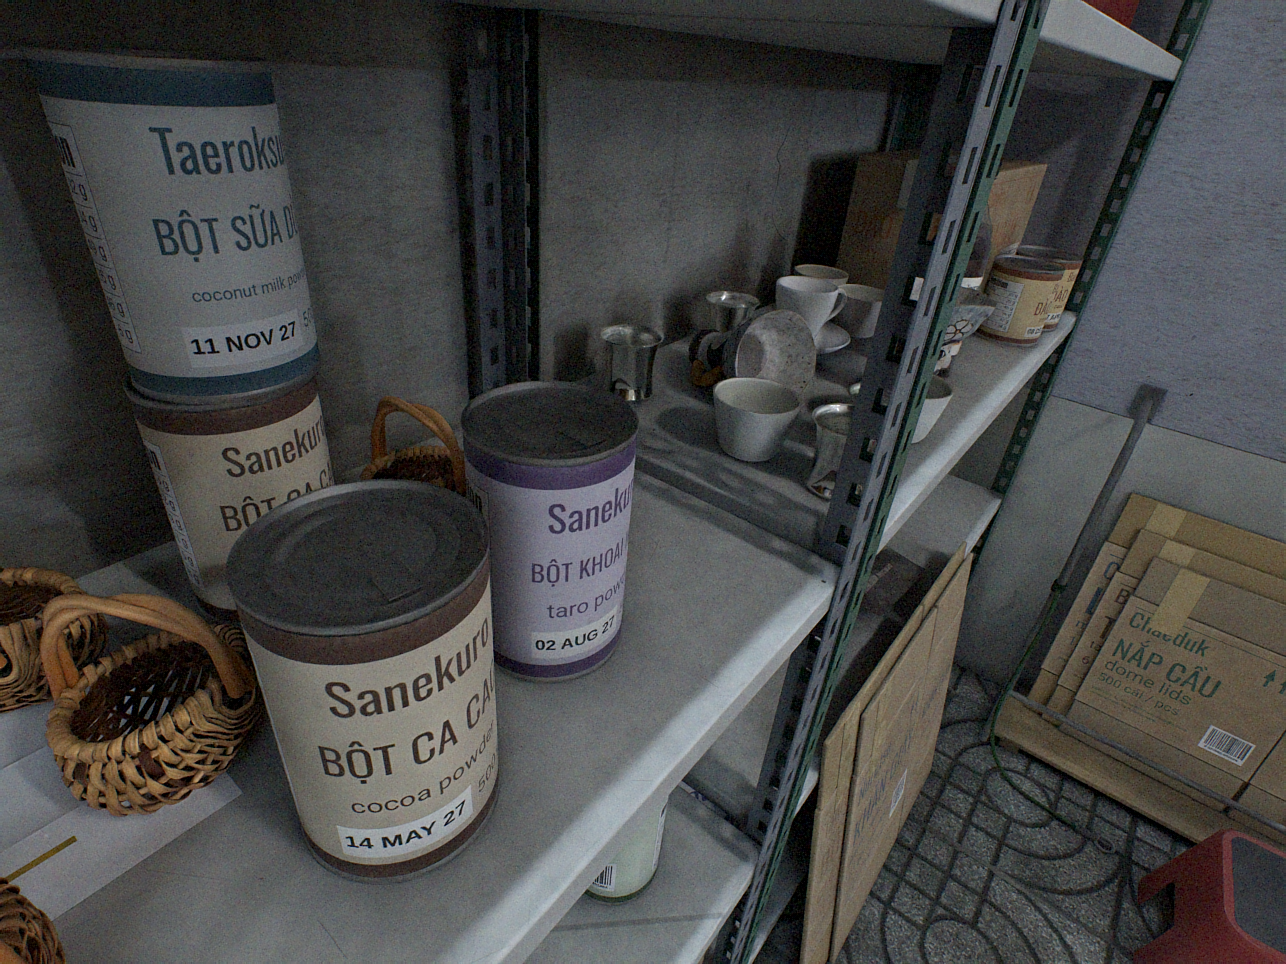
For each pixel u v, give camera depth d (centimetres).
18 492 47.3
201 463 39.9
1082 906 126.7
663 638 48.4
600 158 78.6
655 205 89.5
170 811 35.3
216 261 35.0
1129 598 140.7
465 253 69.0
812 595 53.5
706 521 61.2
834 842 98.4
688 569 55.2
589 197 79.6
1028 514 152.2
